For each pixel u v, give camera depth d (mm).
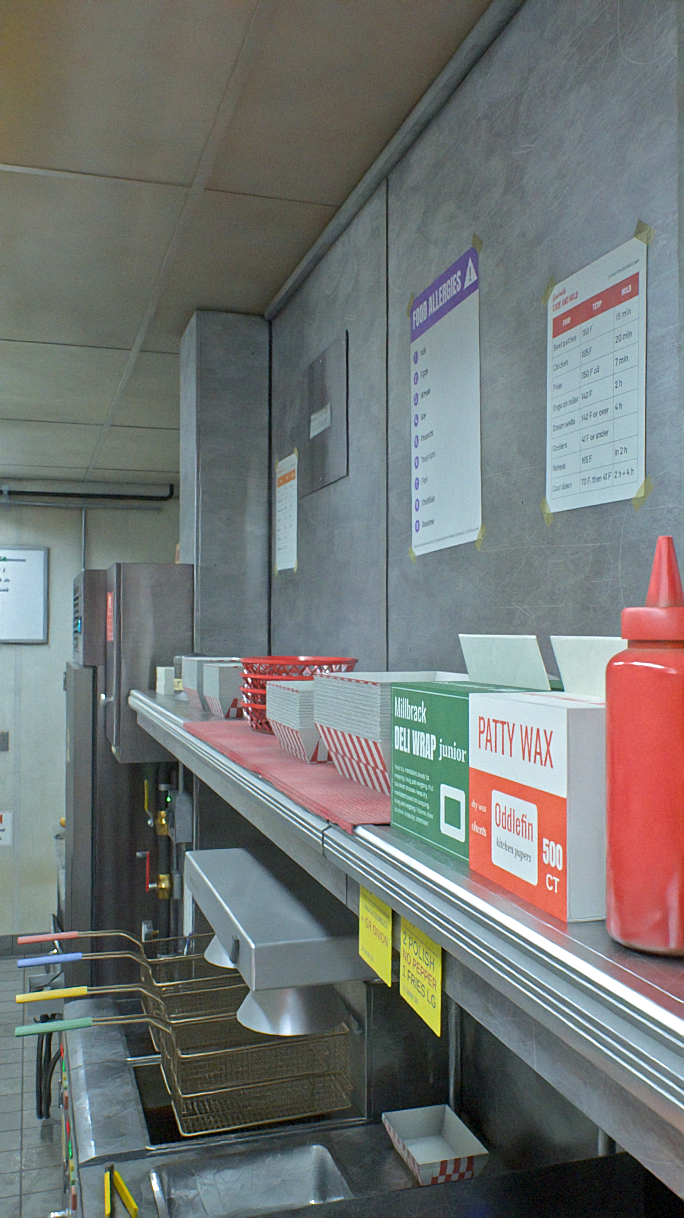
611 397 1147
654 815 497
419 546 1711
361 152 1854
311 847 1012
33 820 5888
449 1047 1952
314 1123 1943
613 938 516
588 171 1202
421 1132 1867
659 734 496
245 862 1738
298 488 2491
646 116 1089
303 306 2458
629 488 1112
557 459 1265
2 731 5840
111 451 4989
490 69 1461
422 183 1713
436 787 742
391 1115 1865
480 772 666
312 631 2360
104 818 2974
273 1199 1819
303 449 2432
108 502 6040
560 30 1267
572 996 487
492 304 1449
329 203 2076
